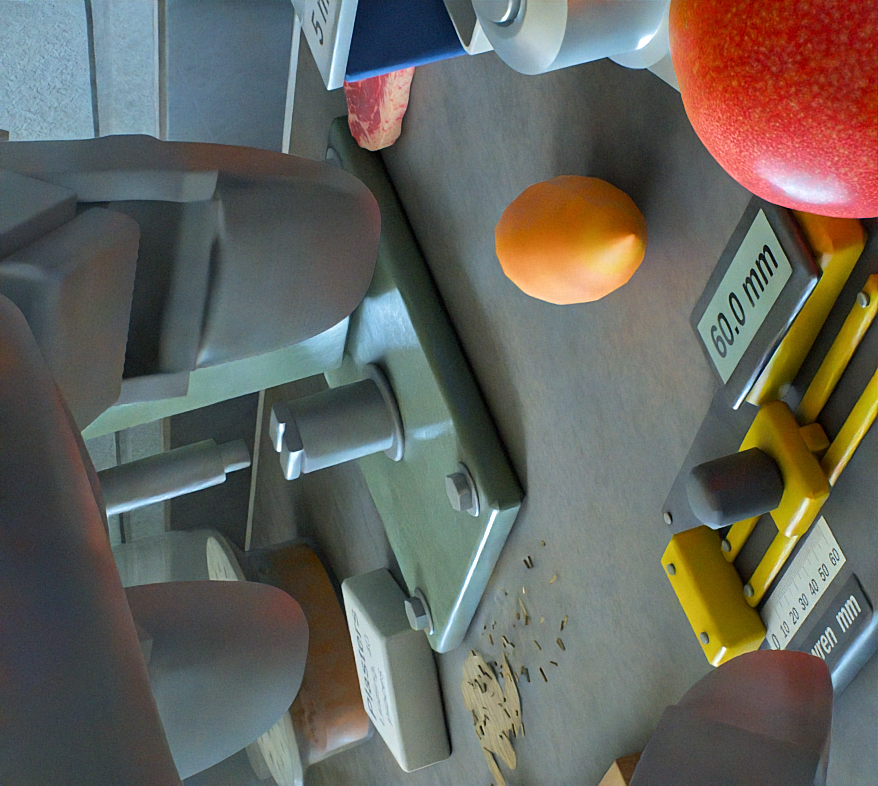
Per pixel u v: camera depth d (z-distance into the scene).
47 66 0.930
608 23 0.451
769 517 0.534
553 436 0.746
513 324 0.754
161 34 0.921
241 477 1.451
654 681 0.714
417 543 0.936
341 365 0.985
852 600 0.498
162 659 0.222
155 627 0.225
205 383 0.924
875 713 0.541
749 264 0.458
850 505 0.485
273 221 0.206
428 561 0.925
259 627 0.235
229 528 1.540
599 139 0.616
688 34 0.372
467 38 0.650
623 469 0.681
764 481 0.482
